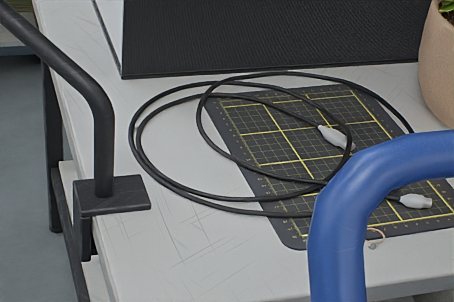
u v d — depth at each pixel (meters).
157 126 0.750
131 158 0.706
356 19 0.835
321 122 0.779
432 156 0.349
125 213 0.646
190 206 0.661
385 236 0.652
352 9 0.824
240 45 0.817
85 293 1.263
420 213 0.680
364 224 0.345
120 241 0.619
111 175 0.634
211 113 0.772
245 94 0.806
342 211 0.340
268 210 0.663
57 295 1.503
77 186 0.656
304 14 0.812
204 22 0.786
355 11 0.827
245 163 0.704
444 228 0.670
